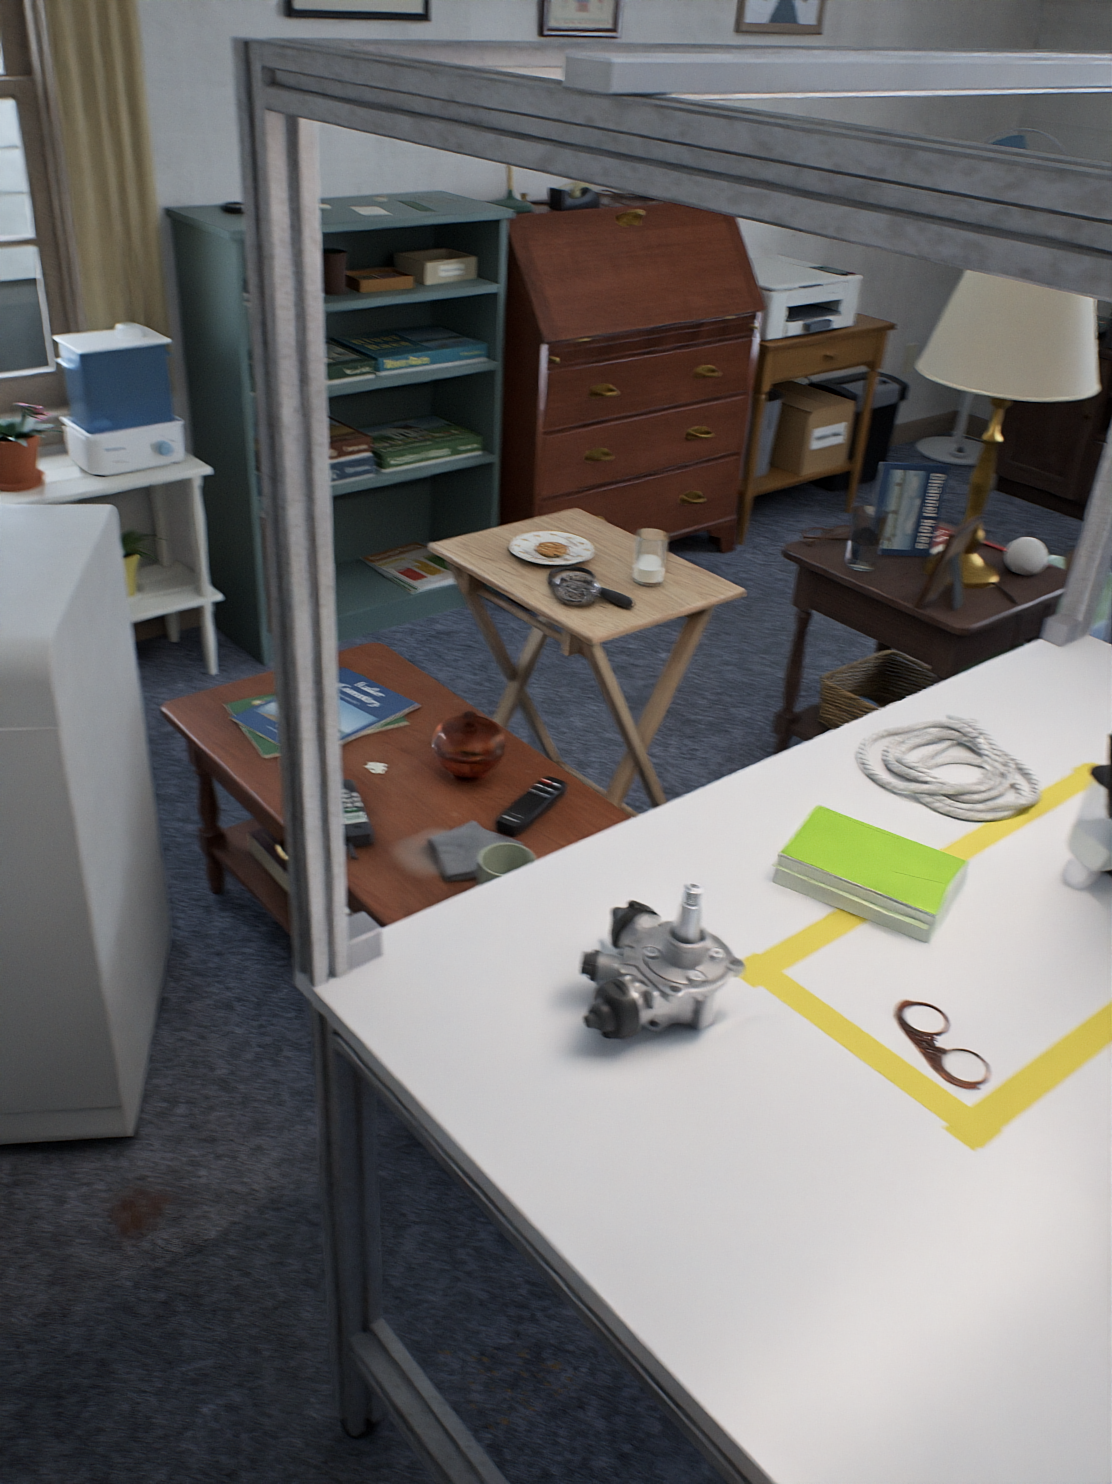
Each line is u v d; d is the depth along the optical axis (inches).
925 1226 41.24
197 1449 63.85
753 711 130.67
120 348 113.10
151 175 115.75
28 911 68.71
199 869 103.77
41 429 120.92
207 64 116.70
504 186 141.87
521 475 141.99
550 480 141.66
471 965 50.81
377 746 89.73
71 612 66.53
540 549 95.24
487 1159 42.64
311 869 46.40
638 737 93.74
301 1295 71.44
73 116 109.68
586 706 129.80
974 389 92.48
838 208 20.97
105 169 113.17
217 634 139.17
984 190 18.95
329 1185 55.82
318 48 31.56
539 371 134.36
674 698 132.16
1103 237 18.16
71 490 114.14
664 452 151.12
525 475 141.43
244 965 94.28
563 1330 70.43
